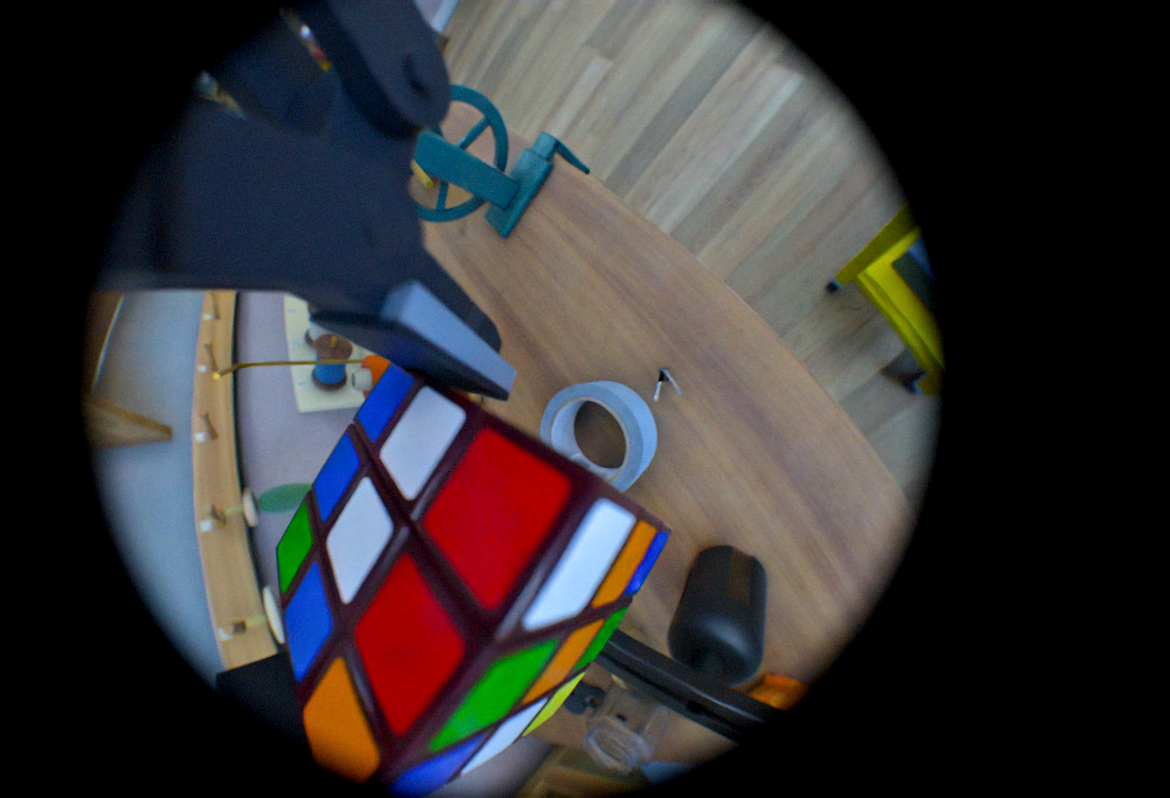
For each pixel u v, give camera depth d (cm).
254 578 35.4
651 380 26.4
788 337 70.0
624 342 28.1
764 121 65.6
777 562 18.6
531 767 36.4
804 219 63.5
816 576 16.3
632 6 85.4
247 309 69.5
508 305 38.8
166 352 48.7
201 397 46.6
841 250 57.8
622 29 90.7
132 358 42.7
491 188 32.6
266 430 54.8
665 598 25.3
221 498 39.4
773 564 18.8
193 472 38.6
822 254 61.5
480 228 42.0
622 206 27.1
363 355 72.9
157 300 52.9
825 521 16.4
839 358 60.7
